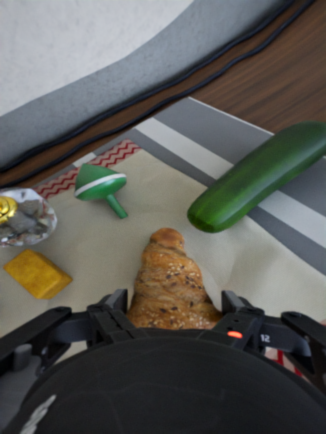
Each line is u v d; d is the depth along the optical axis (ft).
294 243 0.696
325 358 0.334
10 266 0.705
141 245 0.757
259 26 1.200
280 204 0.759
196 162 0.884
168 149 0.933
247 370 0.165
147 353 0.171
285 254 0.677
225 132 0.930
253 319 0.369
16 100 0.922
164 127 0.991
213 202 0.633
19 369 0.312
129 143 0.962
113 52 0.980
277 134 0.708
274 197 0.773
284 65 1.097
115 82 1.071
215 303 0.647
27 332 0.359
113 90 1.095
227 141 0.908
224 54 1.202
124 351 0.178
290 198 0.763
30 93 0.928
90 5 0.869
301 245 0.691
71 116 1.084
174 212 0.792
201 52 1.201
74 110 1.069
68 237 0.806
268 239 0.703
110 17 0.911
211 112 0.991
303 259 0.672
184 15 1.047
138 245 0.759
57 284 0.672
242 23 1.232
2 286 0.758
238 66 1.148
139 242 0.763
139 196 0.842
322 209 0.731
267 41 1.154
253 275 0.659
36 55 0.864
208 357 0.168
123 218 0.804
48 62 0.891
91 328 0.441
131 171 0.898
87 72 0.979
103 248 0.772
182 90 1.135
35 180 1.007
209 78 1.119
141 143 0.969
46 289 0.658
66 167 0.968
